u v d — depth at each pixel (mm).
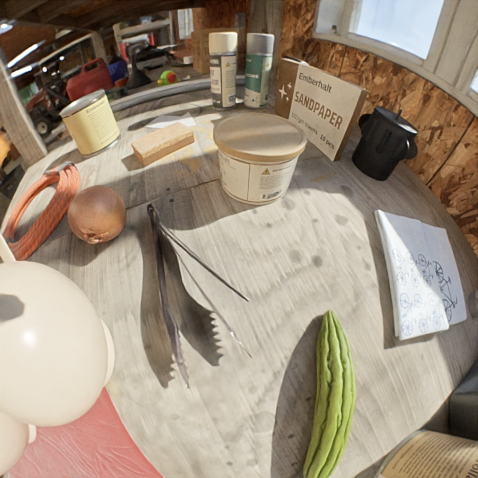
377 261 203
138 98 464
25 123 230
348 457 77
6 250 73
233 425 111
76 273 179
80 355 74
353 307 173
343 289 184
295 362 145
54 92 375
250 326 164
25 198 223
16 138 234
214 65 321
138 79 616
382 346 146
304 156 314
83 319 93
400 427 84
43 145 329
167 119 392
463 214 233
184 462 81
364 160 285
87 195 153
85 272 181
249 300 178
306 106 311
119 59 1037
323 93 258
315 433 88
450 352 122
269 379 136
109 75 546
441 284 174
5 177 1424
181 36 1982
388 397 112
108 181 269
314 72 249
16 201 249
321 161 309
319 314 170
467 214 222
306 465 70
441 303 148
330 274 194
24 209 229
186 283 185
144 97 470
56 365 54
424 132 267
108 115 288
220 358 146
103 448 68
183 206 240
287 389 131
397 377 123
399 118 218
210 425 109
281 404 123
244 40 723
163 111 428
